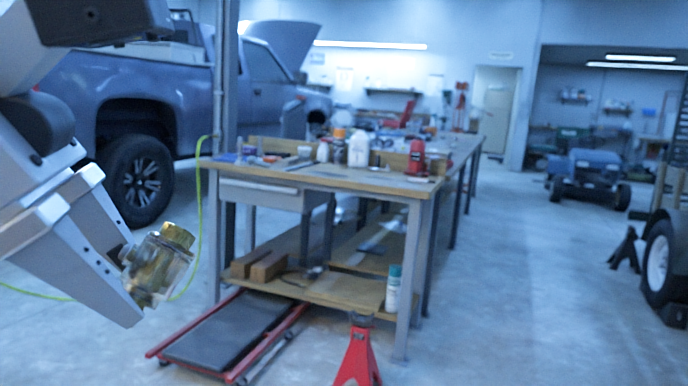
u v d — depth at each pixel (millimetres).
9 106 204
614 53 9201
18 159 196
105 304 228
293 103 2844
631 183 8842
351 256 2978
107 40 197
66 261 211
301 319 2550
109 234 264
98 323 2347
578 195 6560
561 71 12096
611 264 3803
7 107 203
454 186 5808
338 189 2168
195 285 2878
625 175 9027
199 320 2259
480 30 9009
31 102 208
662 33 8020
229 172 2359
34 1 181
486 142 12331
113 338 2222
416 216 2051
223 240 2849
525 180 8196
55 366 1976
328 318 2585
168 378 1953
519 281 3362
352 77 10052
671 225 2911
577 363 2317
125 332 2283
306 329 2446
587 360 2353
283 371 2064
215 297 2524
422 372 2138
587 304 3047
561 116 12279
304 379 2018
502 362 2274
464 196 6337
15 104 204
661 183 3690
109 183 3487
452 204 5773
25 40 201
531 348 2429
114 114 3814
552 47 9152
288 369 2082
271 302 2480
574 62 11530
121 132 4117
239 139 2256
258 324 2237
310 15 10134
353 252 3058
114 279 231
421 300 2540
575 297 3148
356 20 9806
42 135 210
